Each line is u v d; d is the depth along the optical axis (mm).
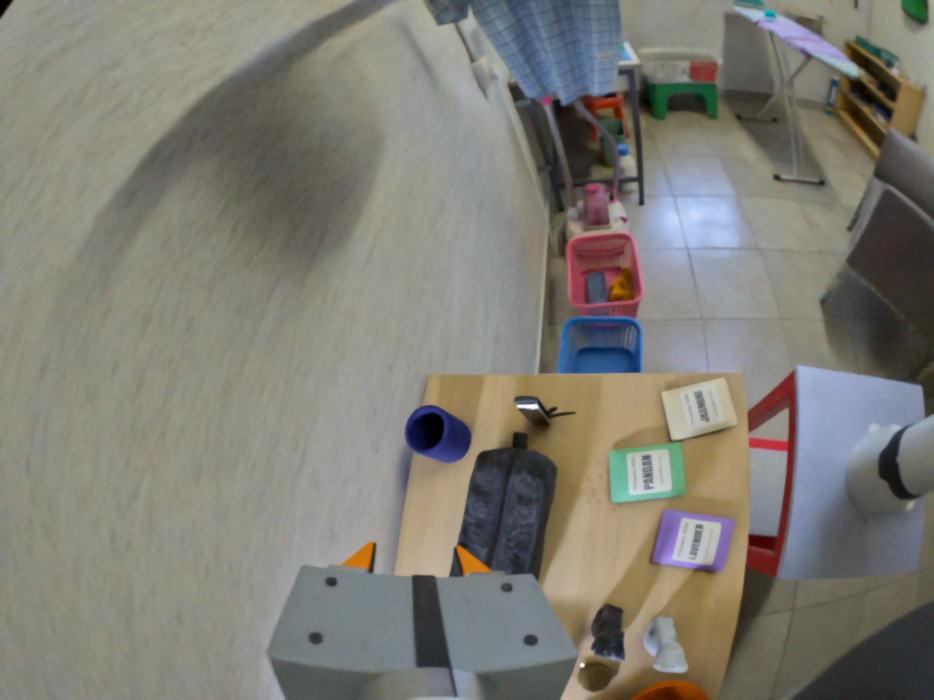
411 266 570
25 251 65
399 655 94
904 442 234
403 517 499
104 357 147
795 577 340
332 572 136
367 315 467
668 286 1406
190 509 210
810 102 1435
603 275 1475
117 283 155
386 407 505
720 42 1391
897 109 627
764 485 770
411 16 492
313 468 363
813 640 581
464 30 699
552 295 1599
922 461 183
